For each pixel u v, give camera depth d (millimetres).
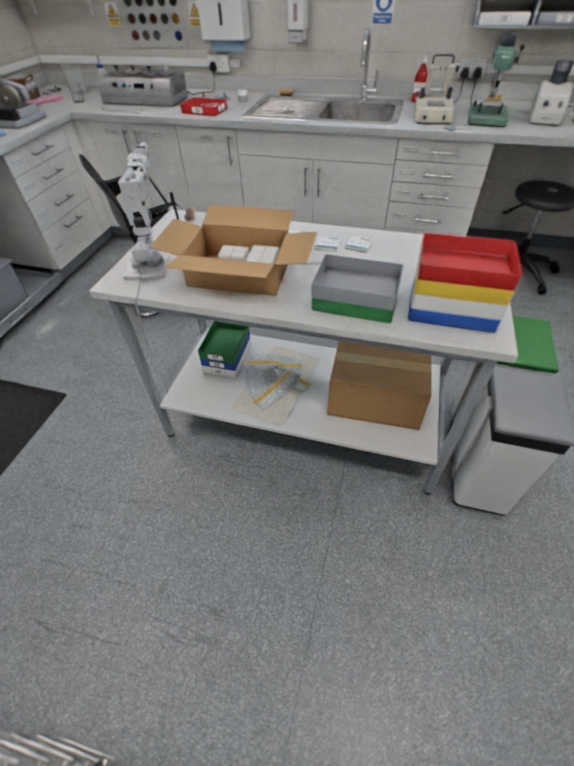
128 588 1514
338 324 1173
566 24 2054
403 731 1221
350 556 1568
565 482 1750
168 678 1326
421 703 1264
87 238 2977
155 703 1283
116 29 2762
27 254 2763
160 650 1379
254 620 1431
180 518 1691
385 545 1592
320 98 2636
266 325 1274
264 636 1397
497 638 1374
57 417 2072
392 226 2609
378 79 2569
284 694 1289
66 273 2928
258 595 1485
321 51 2554
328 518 1673
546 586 1477
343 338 1229
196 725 1244
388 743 1204
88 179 2886
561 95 2075
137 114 2519
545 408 1324
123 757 1200
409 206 2491
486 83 2440
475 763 1170
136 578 1537
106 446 1944
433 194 2406
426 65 2468
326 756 1189
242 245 1390
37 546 1630
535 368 1462
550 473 1780
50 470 1864
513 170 2743
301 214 2713
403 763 1174
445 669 1320
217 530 1652
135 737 1230
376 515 1675
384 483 1771
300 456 1875
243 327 1959
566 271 2809
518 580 1493
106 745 1219
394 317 1187
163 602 1478
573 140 2025
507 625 1398
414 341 1122
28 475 1850
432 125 2214
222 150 2546
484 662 1330
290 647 1373
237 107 2558
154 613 1455
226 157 2571
